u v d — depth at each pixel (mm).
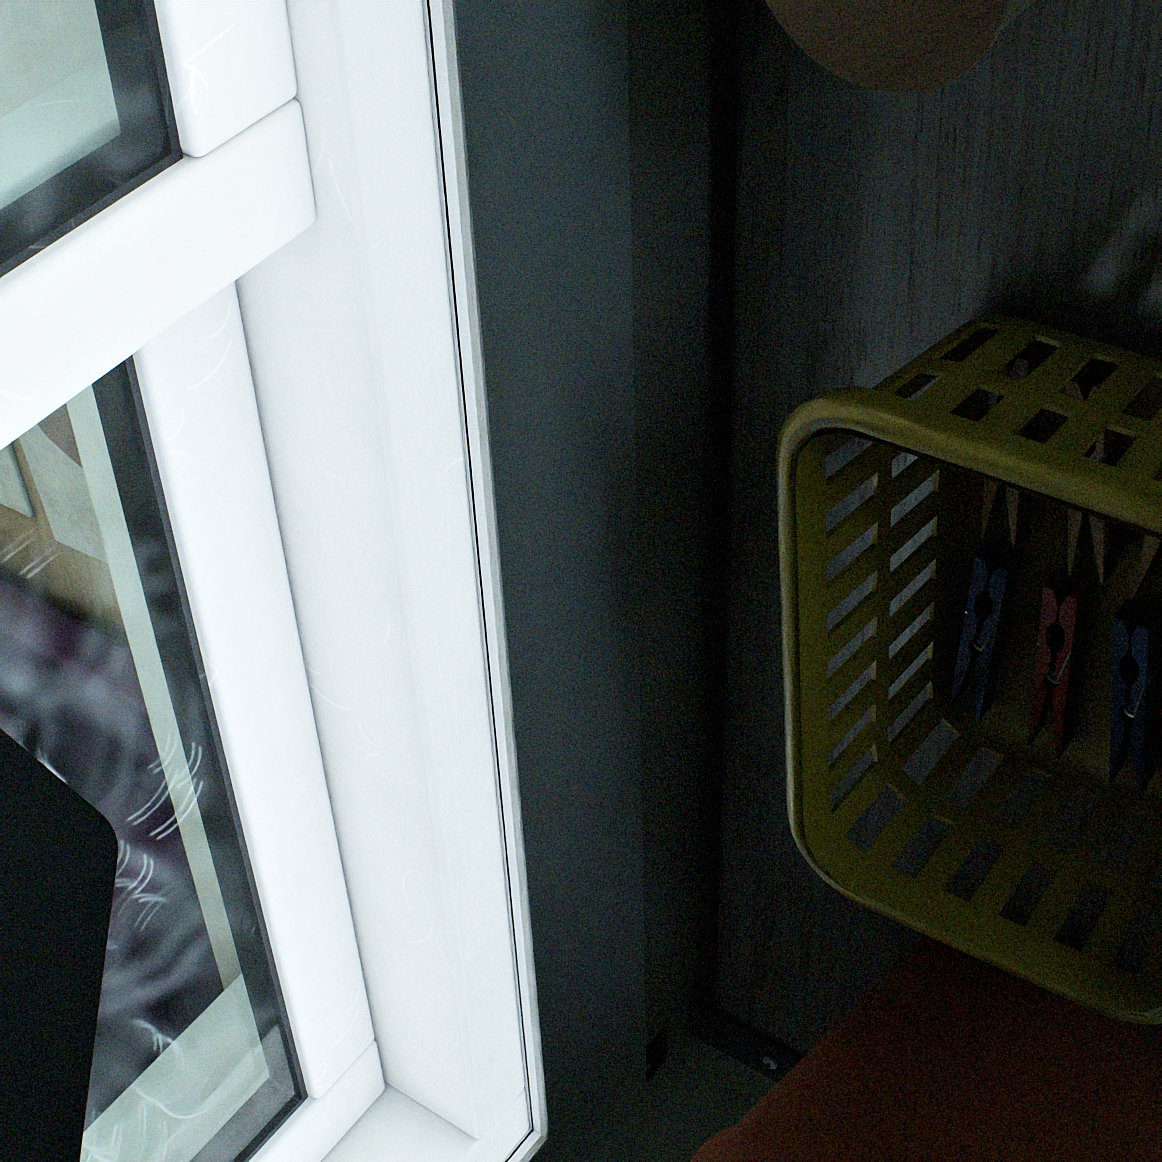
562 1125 869
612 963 842
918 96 573
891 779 691
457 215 540
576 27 542
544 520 638
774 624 755
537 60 533
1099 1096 704
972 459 521
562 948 790
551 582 659
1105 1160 690
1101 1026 725
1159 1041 732
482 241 545
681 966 929
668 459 707
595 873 788
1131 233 557
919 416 532
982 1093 695
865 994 867
